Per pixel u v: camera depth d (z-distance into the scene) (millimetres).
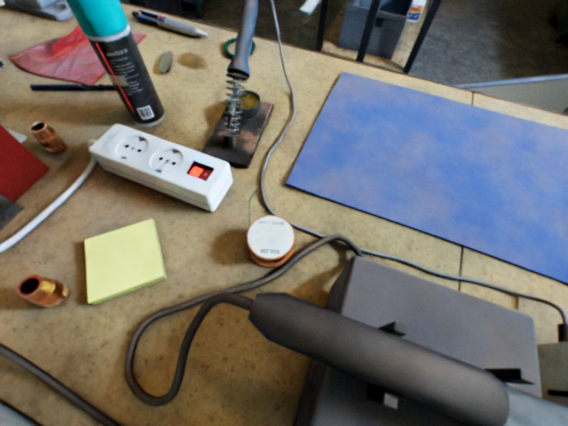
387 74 508
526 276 314
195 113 440
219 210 348
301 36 2109
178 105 449
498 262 322
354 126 429
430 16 1259
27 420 241
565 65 1997
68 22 573
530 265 318
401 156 399
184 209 348
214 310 286
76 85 454
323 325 151
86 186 362
